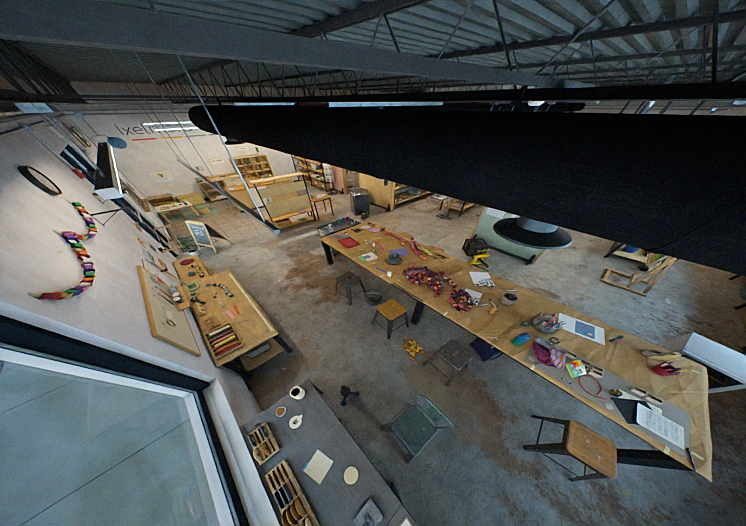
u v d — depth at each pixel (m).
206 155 7.186
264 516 1.375
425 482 2.025
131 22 0.200
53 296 1.064
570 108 6.649
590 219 0.652
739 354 2.283
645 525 1.815
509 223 0.983
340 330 3.379
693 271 4.522
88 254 1.699
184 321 2.333
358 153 1.153
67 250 1.506
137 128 5.909
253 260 4.888
